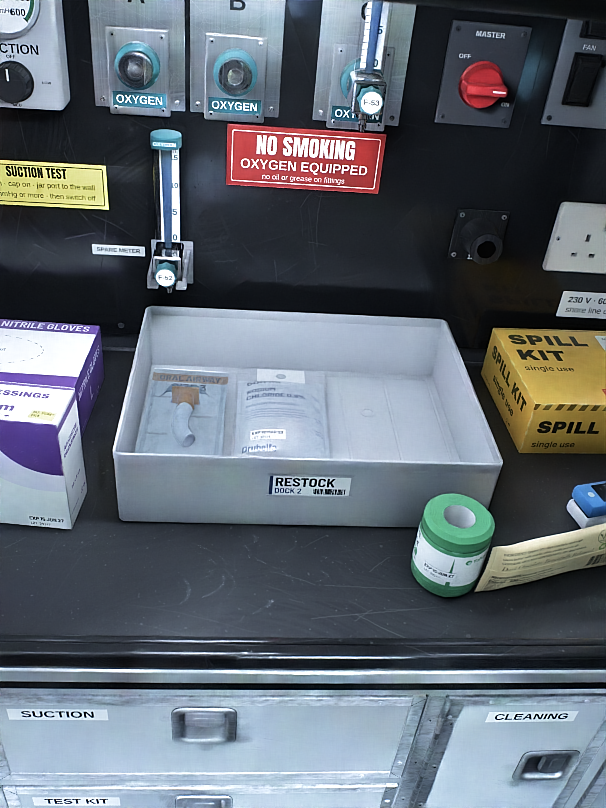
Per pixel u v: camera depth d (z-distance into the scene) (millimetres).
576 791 780
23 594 632
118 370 908
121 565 666
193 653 583
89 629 610
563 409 808
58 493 668
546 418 814
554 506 775
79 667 582
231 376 910
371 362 931
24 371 768
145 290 899
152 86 755
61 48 712
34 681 591
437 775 741
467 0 363
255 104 770
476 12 734
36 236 850
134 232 854
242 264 885
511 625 648
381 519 723
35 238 852
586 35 743
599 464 837
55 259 869
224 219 850
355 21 732
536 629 646
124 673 586
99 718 649
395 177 831
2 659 572
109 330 929
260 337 901
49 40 695
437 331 908
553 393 819
